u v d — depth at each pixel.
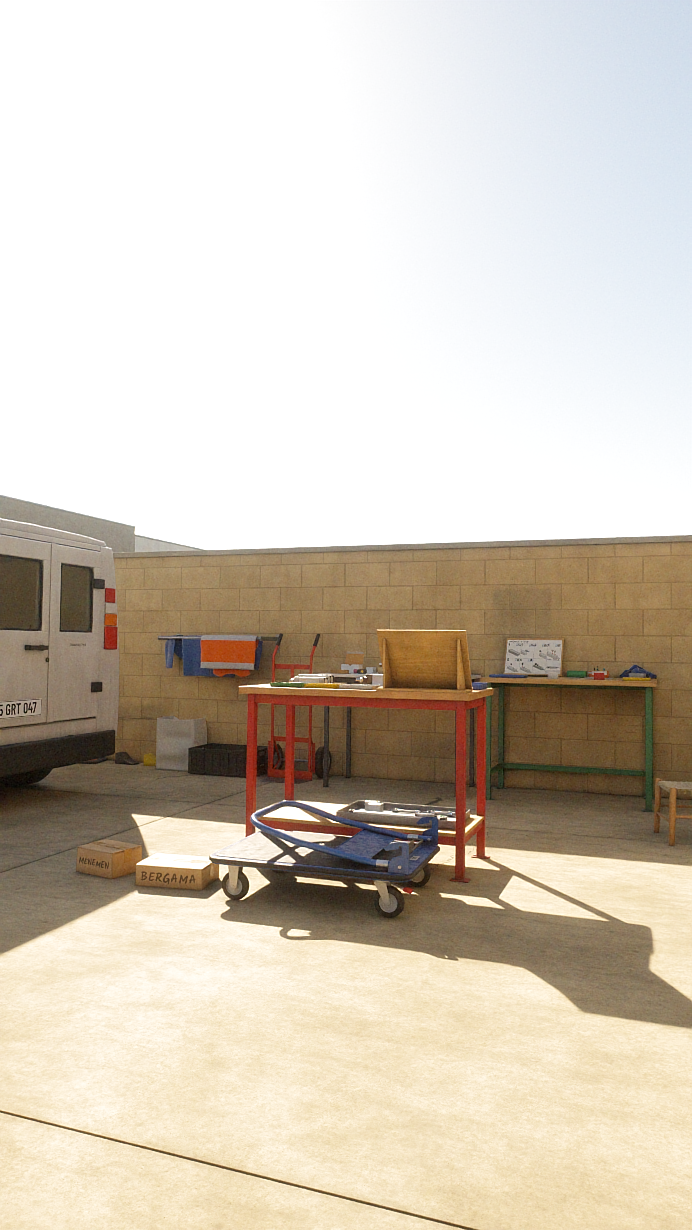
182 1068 2.197
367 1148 1.856
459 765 4.012
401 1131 1.923
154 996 2.644
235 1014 2.522
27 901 3.598
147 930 3.252
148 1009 2.549
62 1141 1.868
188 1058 2.250
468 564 6.896
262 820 4.360
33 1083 2.113
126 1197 1.682
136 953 3.009
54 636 5.678
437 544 6.971
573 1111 2.015
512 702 6.729
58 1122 1.942
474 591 6.870
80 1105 2.015
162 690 7.834
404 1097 2.069
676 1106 2.043
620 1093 2.100
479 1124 1.955
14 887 3.802
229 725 7.582
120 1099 2.043
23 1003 2.580
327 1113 1.993
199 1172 1.764
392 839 3.907
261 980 2.780
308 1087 2.110
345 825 4.207
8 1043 2.322
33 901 3.599
